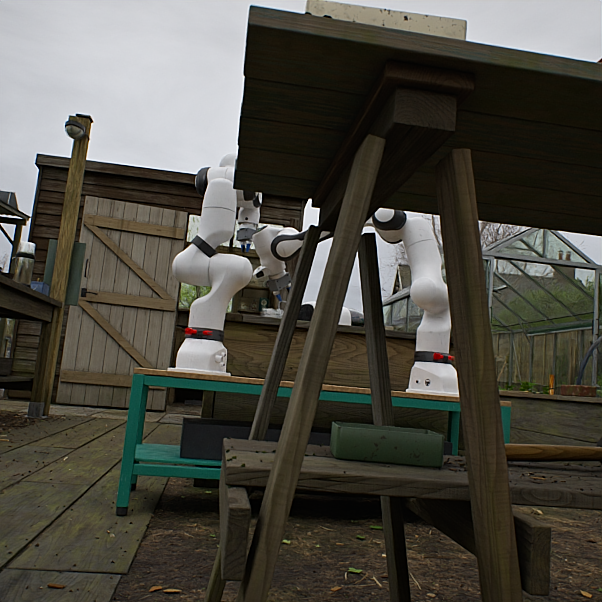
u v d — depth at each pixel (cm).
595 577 145.9
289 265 600.3
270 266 232.5
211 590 96.6
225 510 65.8
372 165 65.8
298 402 61.5
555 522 209.5
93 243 559.6
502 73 65.9
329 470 72.4
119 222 566.6
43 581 111.2
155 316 569.8
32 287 401.9
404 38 63.4
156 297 571.9
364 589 121.4
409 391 199.7
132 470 165.5
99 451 279.4
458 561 149.4
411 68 65.1
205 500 191.8
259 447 89.5
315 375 62.0
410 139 68.9
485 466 64.0
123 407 552.5
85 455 263.9
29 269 369.2
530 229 641.7
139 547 138.8
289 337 103.4
